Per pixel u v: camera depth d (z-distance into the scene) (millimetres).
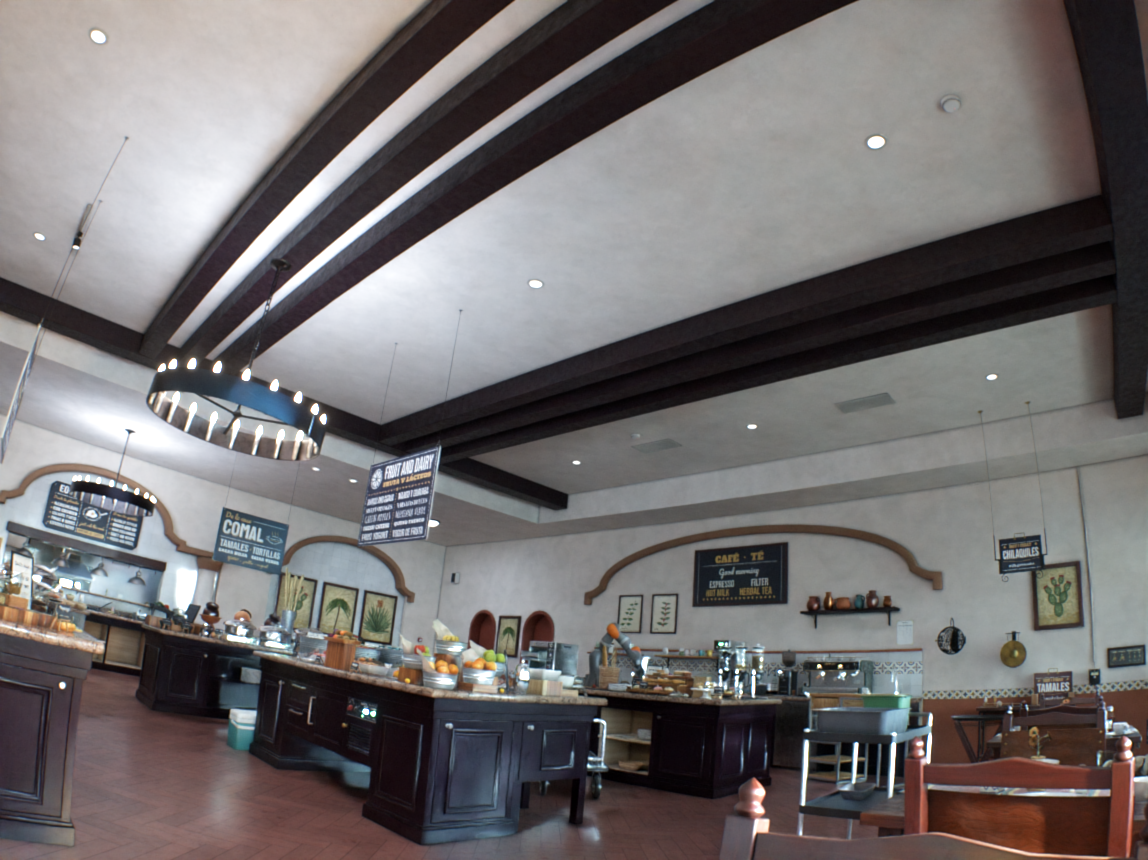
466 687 3877
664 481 9892
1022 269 3959
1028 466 6733
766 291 4978
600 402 6784
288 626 8389
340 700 4303
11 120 3296
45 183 3986
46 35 2690
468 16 2626
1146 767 1438
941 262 4002
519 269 5033
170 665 6408
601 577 11294
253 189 4202
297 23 2873
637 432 8168
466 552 14076
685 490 9574
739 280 4883
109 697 6202
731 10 2541
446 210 4034
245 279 5309
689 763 5717
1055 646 6187
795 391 6624
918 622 7460
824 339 5111
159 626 6969
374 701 3989
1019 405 6261
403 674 3878
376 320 5975
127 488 9885
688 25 2722
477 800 3664
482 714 3804
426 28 2695
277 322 5618
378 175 3732
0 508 8209
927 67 2766
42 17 2560
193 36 2888
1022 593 6649
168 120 3501
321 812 3643
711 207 4123
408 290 5438
